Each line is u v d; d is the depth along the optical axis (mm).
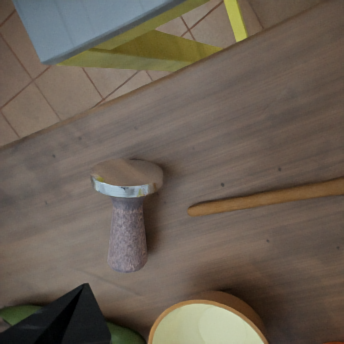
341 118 293
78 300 184
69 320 183
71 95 1451
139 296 389
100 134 351
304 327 349
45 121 1510
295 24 285
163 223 359
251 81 303
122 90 1391
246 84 305
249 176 324
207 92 315
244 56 300
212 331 367
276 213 327
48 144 368
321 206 315
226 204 325
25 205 395
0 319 445
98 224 378
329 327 342
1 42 1466
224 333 364
